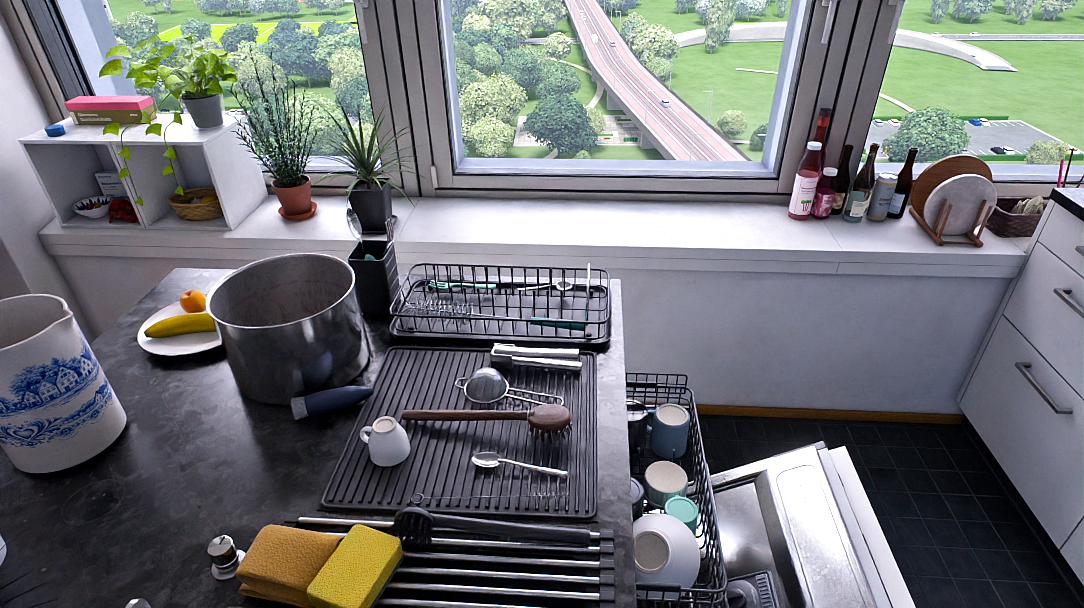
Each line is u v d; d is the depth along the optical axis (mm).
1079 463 1614
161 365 1114
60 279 2130
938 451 2113
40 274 2031
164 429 980
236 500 863
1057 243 1712
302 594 727
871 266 1883
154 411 1015
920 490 1978
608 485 876
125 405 1028
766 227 1995
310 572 734
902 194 1981
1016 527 1860
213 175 1920
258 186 2175
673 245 1904
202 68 1819
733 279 1965
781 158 2070
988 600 1672
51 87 2105
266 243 1991
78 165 2113
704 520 1175
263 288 1122
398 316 1139
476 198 2215
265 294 1129
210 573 771
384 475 894
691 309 2039
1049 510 1713
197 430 977
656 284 1996
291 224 2061
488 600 854
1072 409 1643
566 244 1918
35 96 2101
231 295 1069
